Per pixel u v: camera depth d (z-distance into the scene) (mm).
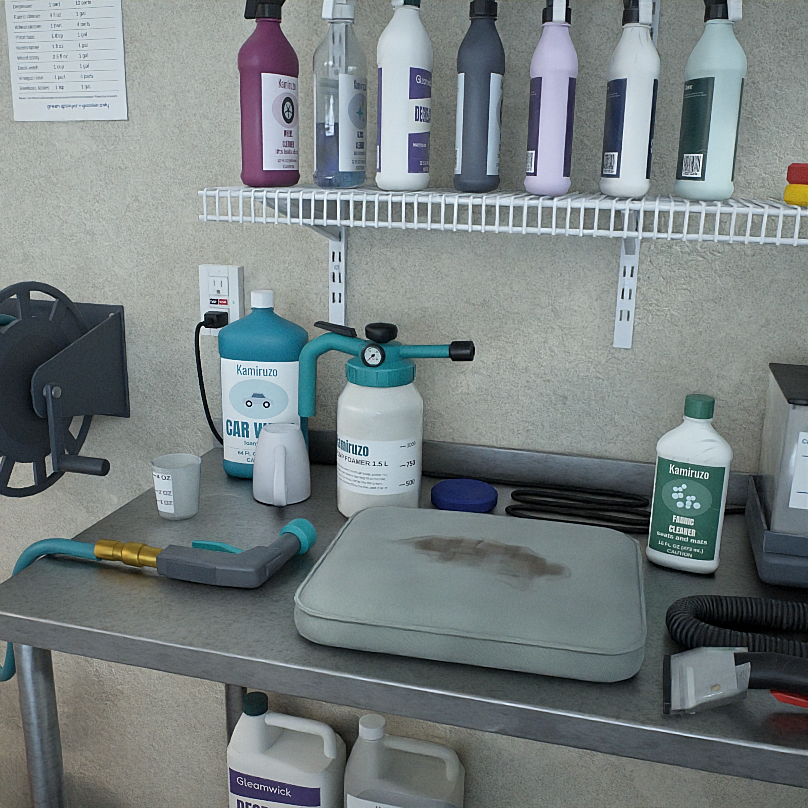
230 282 1432
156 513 1232
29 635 956
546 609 880
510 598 902
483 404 1390
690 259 1253
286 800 1471
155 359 1529
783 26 1148
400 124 1074
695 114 1005
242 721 1506
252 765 1474
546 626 855
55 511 1672
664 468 1063
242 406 1331
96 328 1457
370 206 1359
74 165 1477
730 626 957
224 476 1379
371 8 1283
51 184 1498
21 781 1884
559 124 1032
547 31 1039
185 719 1715
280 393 1319
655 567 1096
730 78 972
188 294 1481
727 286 1248
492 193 1137
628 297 1276
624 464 1329
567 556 994
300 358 1225
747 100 1182
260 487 1270
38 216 1521
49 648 953
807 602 1013
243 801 1499
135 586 1022
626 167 1041
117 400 1535
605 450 1356
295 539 1086
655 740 787
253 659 883
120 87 1416
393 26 1065
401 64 1056
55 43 1429
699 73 992
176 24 1368
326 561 993
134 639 918
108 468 1359
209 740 1712
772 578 1029
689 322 1275
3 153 1508
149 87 1406
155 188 1448
